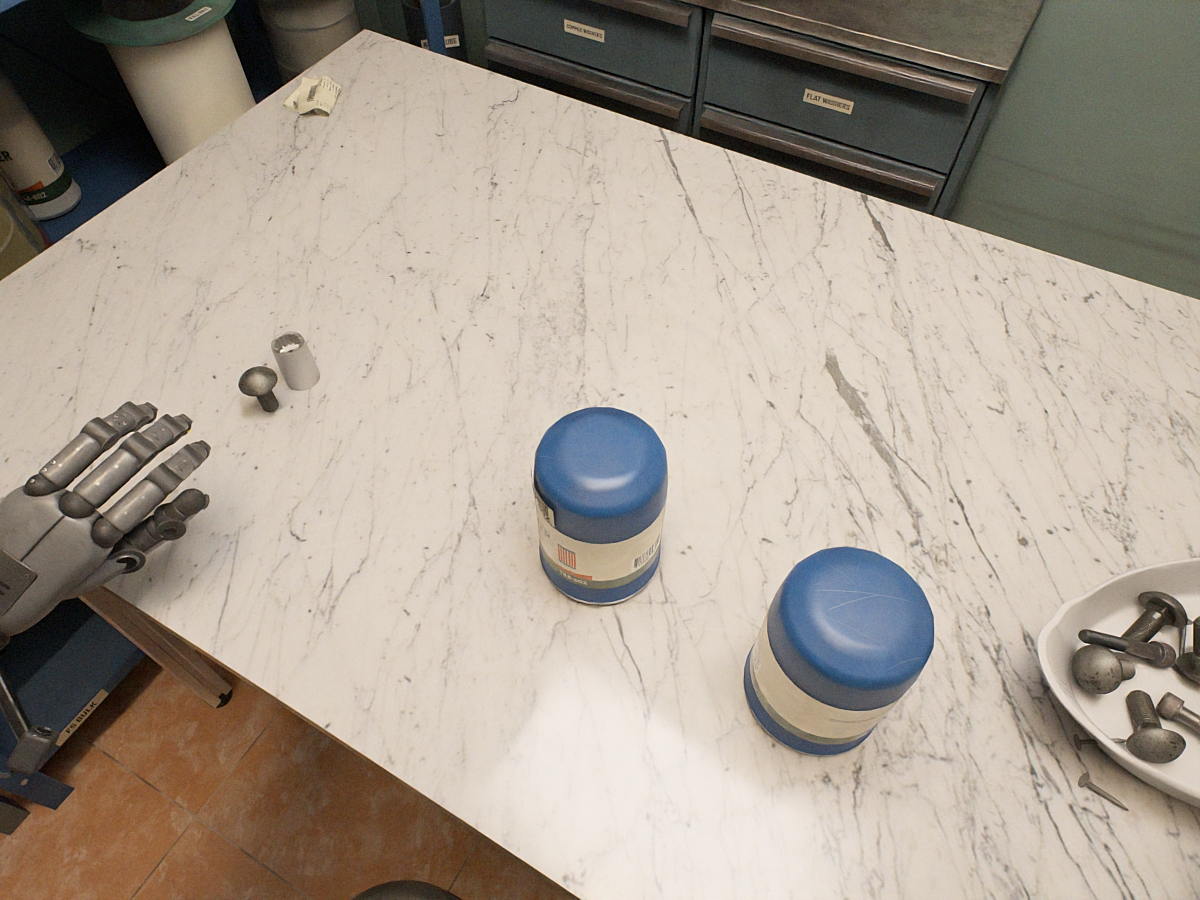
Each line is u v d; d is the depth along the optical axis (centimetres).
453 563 62.7
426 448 69.1
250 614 60.3
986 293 79.8
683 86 123.8
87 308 78.7
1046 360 74.8
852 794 53.0
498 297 79.7
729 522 64.8
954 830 51.8
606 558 54.4
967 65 101.8
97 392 72.7
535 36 130.6
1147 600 58.0
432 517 65.1
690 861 50.8
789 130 120.6
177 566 62.7
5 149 113.9
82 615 132.5
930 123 109.5
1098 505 65.8
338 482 67.1
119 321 77.7
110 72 135.9
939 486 66.8
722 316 78.1
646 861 50.7
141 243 84.2
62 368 74.3
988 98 105.3
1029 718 55.9
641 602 60.8
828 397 72.3
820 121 116.9
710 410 71.4
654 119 130.6
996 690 57.0
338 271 81.8
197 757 132.1
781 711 51.1
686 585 61.6
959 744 54.9
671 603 60.8
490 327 77.3
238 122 96.6
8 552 50.9
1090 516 65.2
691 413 71.3
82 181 129.0
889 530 64.4
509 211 87.3
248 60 149.7
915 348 75.7
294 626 59.8
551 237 84.8
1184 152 124.8
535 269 82.0
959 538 64.0
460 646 58.8
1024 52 125.5
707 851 51.1
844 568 46.9
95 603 102.2
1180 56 116.5
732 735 55.2
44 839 125.4
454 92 100.4
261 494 66.4
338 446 69.2
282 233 85.1
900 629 44.7
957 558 63.0
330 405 71.8
